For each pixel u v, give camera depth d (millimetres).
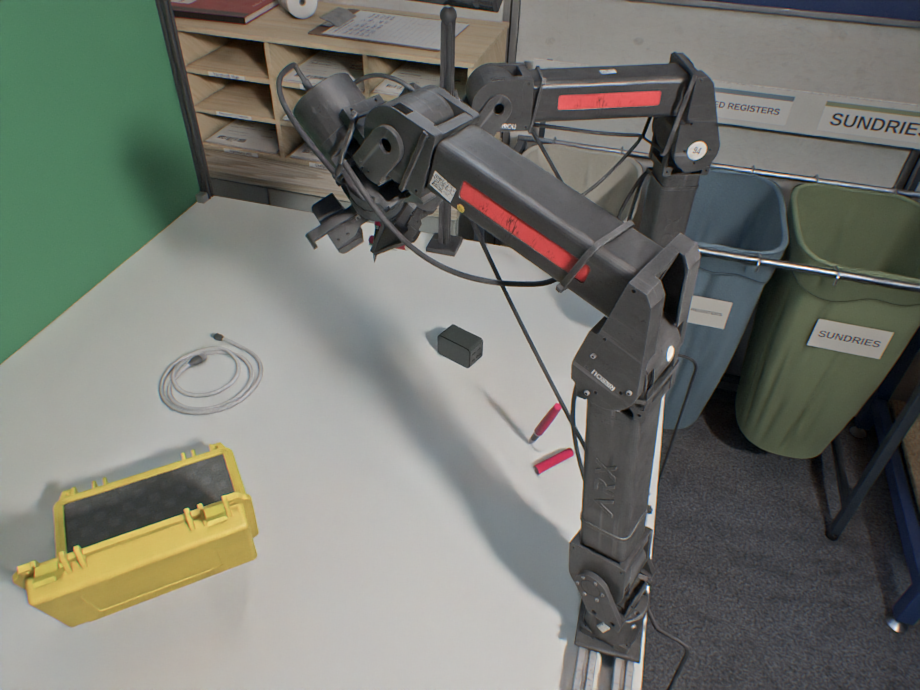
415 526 881
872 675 1578
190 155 1449
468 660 752
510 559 848
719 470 2025
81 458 953
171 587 722
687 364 1700
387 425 1014
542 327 1200
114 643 757
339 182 628
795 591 1733
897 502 1765
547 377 771
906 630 1663
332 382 1081
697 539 1842
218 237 1396
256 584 814
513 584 823
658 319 487
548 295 1273
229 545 684
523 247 529
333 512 895
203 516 645
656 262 487
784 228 1535
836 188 1696
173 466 861
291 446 978
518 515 898
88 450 964
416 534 872
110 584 634
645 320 472
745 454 2075
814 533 1867
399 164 562
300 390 1065
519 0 1737
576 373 539
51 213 1129
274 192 1751
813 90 1672
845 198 1704
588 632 745
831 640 1638
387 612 792
